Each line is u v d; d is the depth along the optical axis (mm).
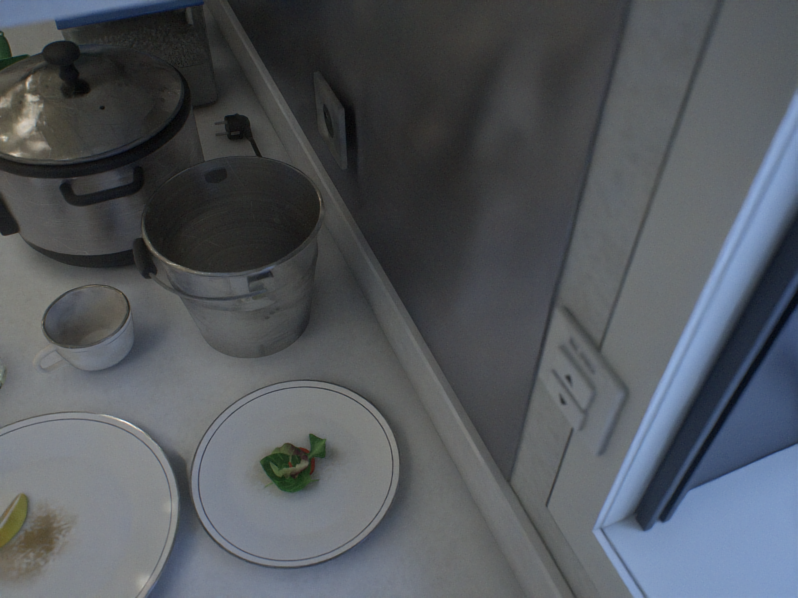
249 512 745
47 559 712
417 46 583
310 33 858
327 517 743
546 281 498
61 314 861
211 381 858
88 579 699
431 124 603
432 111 593
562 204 450
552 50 412
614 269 425
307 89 948
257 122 1193
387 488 755
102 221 889
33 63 910
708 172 332
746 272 360
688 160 341
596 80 383
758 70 291
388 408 837
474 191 563
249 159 862
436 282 706
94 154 832
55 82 871
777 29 278
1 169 839
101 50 939
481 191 551
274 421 815
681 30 324
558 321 490
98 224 891
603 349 461
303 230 891
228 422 805
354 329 912
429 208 664
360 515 739
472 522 749
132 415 827
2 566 707
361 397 824
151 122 866
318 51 849
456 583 708
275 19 997
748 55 293
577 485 555
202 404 837
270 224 918
